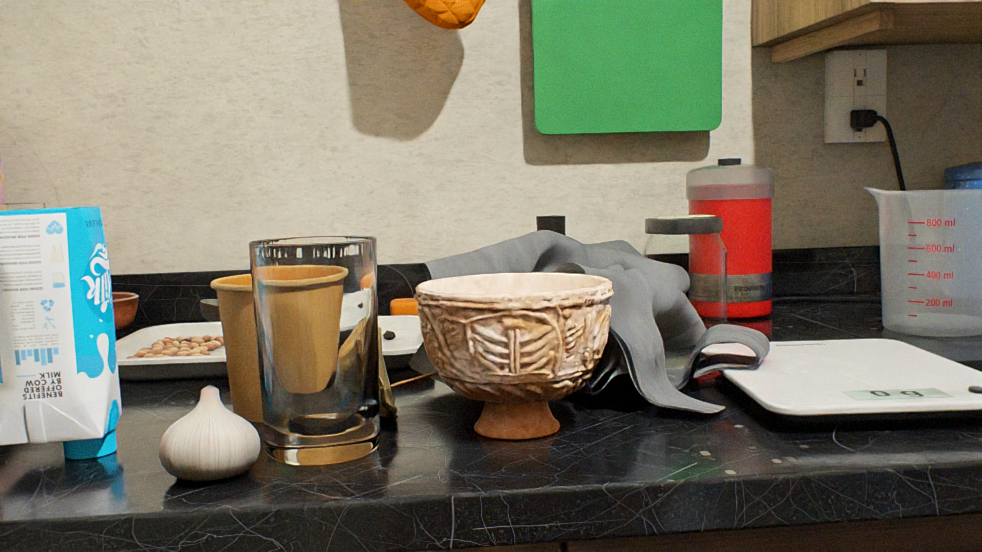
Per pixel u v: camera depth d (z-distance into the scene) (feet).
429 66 3.757
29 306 1.746
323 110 3.733
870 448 1.766
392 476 1.683
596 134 3.852
